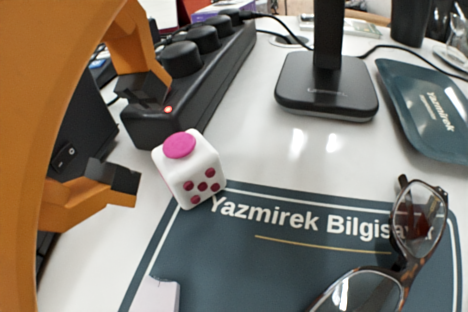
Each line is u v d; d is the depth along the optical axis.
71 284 0.104
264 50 0.302
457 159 0.119
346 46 0.298
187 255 0.119
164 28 0.451
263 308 0.094
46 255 0.118
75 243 0.127
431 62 0.261
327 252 0.110
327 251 0.110
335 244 0.112
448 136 0.148
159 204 0.146
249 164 0.161
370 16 1.457
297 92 0.188
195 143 0.124
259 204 0.137
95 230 0.134
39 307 0.087
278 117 0.193
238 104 0.213
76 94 0.139
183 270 0.113
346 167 0.148
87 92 0.150
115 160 0.181
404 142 0.155
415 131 0.153
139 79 0.080
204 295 0.102
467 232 0.091
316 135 0.173
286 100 0.183
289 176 0.149
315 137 0.171
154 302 0.090
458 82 0.217
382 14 2.300
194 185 0.127
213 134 0.187
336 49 0.208
